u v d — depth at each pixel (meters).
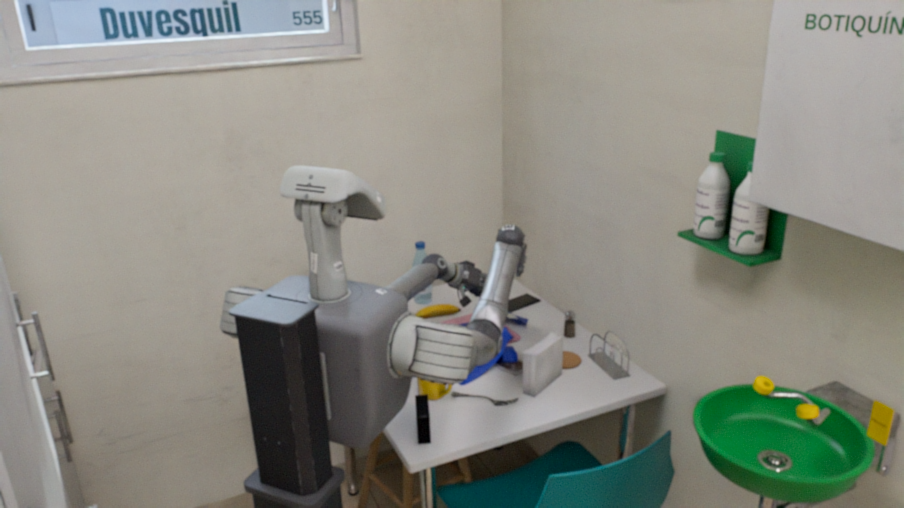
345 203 1.300
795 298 1.498
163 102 2.055
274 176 2.257
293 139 2.245
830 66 1.162
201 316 2.303
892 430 1.325
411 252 2.550
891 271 1.292
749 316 1.625
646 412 2.053
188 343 2.314
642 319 1.992
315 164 2.300
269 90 2.167
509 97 2.454
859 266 1.349
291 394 1.209
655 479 1.657
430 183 2.494
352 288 1.387
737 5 1.500
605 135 1.997
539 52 2.231
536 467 2.062
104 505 2.370
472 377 2.003
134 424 2.324
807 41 1.193
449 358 1.271
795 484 1.170
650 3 1.738
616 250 2.046
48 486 1.536
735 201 1.497
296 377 1.201
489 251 2.688
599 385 1.949
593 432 2.341
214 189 2.193
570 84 2.108
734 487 1.772
